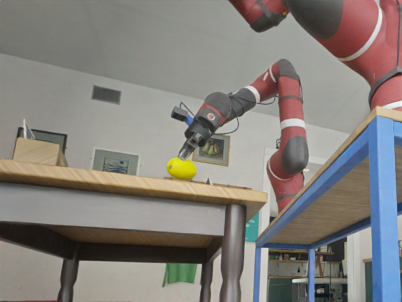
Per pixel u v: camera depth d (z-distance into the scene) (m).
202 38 2.778
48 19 2.576
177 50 2.913
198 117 1.066
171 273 3.141
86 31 2.696
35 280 2.747
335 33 0.631
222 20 2.595
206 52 2.940
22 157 0.724
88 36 2.748
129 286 3.031
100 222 0.712
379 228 0.414
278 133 3.997
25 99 2.950
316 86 3.436
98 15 2.541
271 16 0.930
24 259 2.742
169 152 3.404
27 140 0.733
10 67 2.945
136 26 2.648
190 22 2.613
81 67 3.125
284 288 8.472
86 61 3.044
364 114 3.984
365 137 0.476
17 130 2.883
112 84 3.287
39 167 0.635
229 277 0.798
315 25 0.609
